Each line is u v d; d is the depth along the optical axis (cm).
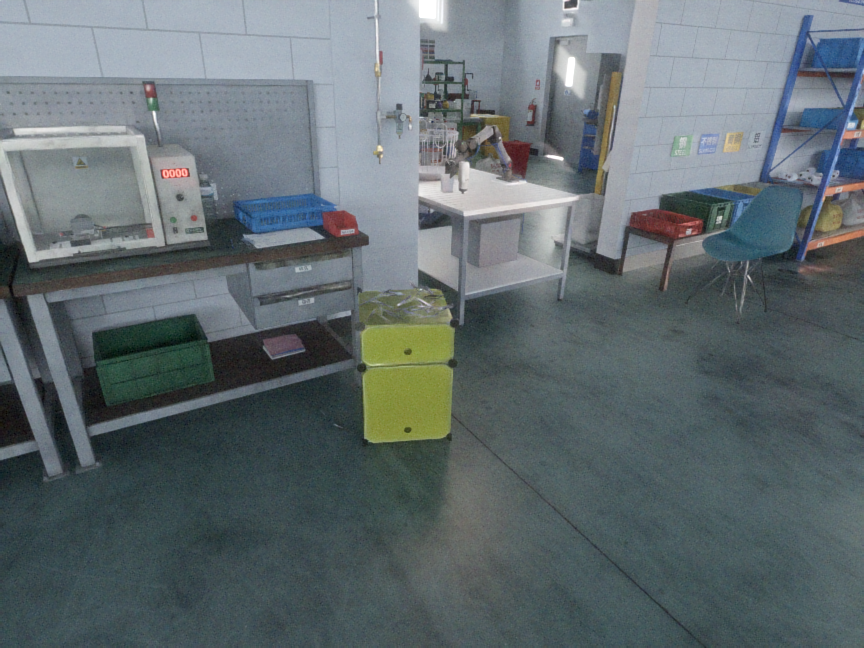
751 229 373.8
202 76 238.3
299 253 226.0
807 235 472.7
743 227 377.0
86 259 196.4
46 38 206.8
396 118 281.4
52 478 209.0
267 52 248.1
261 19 241.9
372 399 222.1
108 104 221.8
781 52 445.9
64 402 202.3
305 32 253.3
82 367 251.3
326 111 271.9
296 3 246.8
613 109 482.6
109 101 221.6
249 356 266.9
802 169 532.8
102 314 253.2
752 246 371.4
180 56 231.3
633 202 419.8
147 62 226.1
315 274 235.6
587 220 474.3
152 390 231.8
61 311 236.3
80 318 249.0
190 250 215.1
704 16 384.5
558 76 1009.7
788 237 351.9
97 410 222.5
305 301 237.8
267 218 258.4
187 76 235.4
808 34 442.9
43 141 177.4
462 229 315.0
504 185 382.8
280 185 270.4
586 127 861.2
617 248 430.5
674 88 396.1
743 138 463.0
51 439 204.9
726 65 416.4
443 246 422.4
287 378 250.7
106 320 255.1
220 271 215.2
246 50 243.4
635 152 400.0
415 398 224.7
